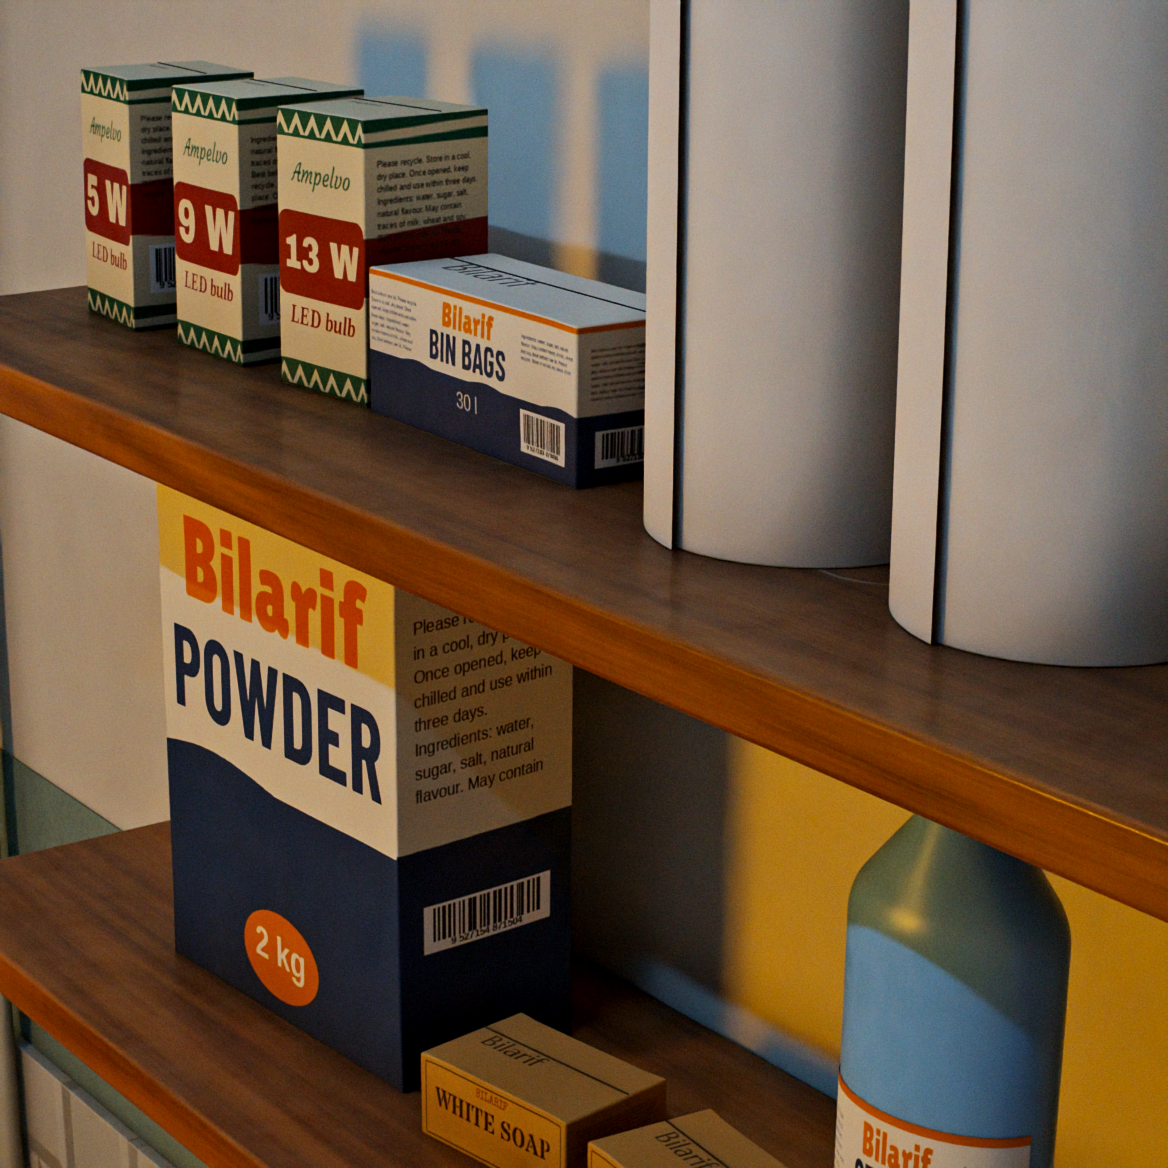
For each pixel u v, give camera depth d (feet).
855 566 2.900
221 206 3.832
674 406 2.932
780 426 2.857
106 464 5.421
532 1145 3.546
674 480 2.953
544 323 3.213
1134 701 2.486
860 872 2.997
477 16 4.115
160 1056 3.928
